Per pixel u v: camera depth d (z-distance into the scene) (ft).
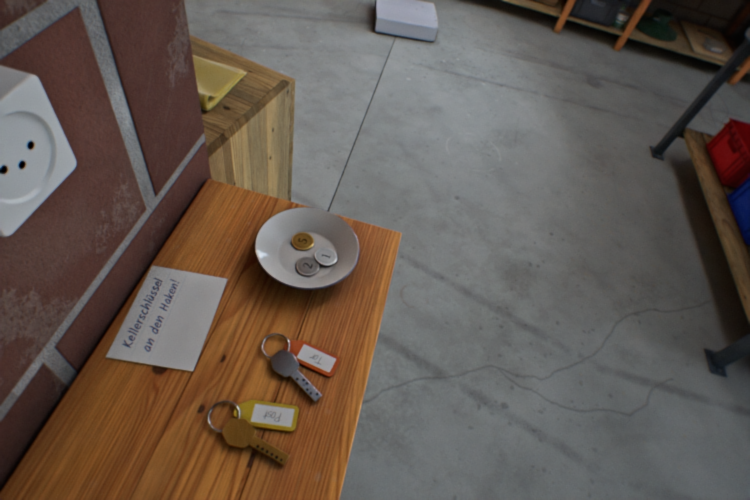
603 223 6.767
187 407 1.267
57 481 1.111
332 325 1.500
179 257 1.544
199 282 1.498
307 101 7.177
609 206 7.030
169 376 1.307
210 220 1.660
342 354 1.446
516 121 7.939
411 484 4.137
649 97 9.371
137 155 1.286
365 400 4.517
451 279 5.614
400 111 7.479
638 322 5.764
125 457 1.168
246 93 2.857
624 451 4.706
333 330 1.490
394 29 8.781
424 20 8.870
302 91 7.306
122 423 1.213
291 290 1.549
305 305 1.525
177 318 1.411
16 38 0.812
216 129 2.614
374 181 6.387
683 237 6.920
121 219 1.288
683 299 6.149
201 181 1.752
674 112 9.191
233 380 1.334
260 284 1.541
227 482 1.177
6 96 0.676
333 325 1.501
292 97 3.138
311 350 1.424
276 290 1.539
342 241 1.652
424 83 8.110
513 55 9.351
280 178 3.539
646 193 7.405
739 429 5.115
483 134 7.530
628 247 6.558
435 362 4.905
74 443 1.165
